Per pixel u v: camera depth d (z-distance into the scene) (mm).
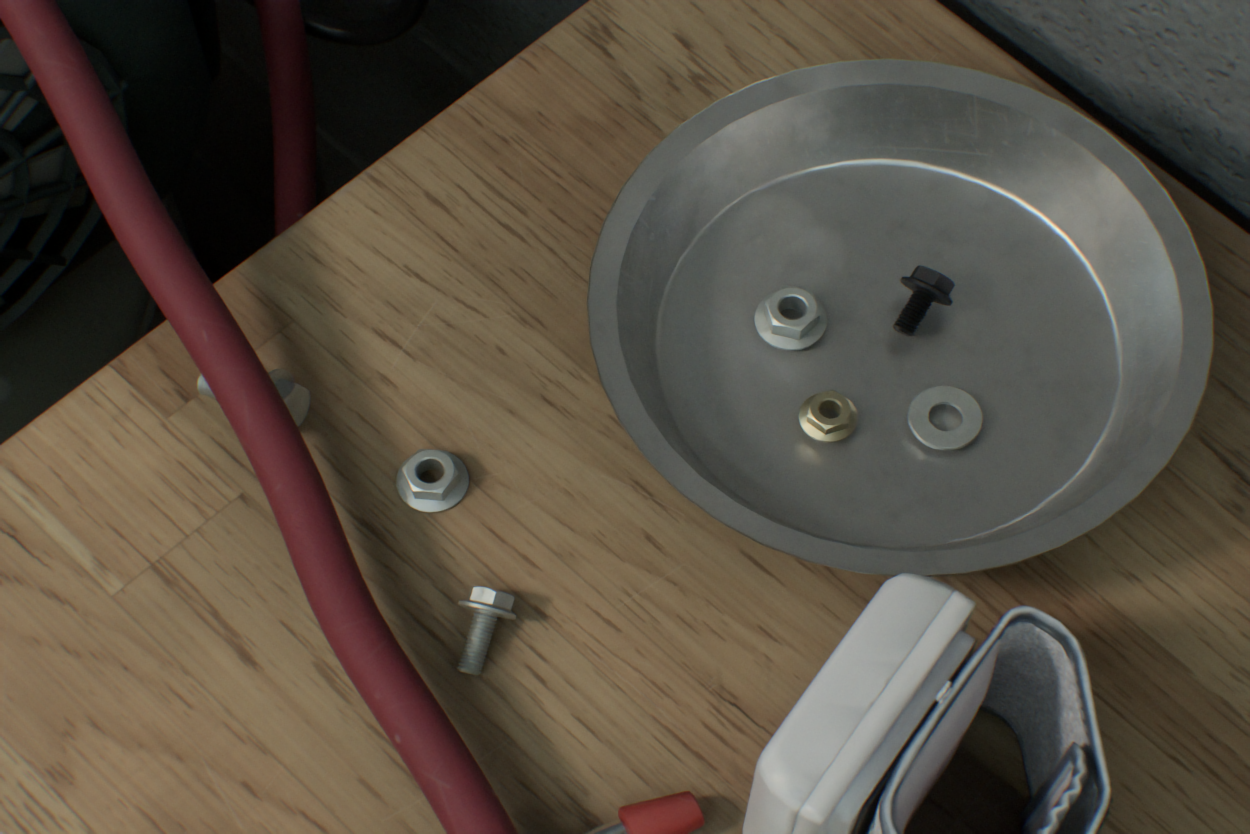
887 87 590
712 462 570
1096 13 641
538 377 594
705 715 556
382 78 1116
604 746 553
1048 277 593
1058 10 654
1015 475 570
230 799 547
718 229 598
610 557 573
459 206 616
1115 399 577
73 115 573
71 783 548
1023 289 592
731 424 575
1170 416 549
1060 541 534
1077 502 544
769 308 578
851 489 568
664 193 579
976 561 532
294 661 561
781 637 565
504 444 586
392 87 1114
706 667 561
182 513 578
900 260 595
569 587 570
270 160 1363
